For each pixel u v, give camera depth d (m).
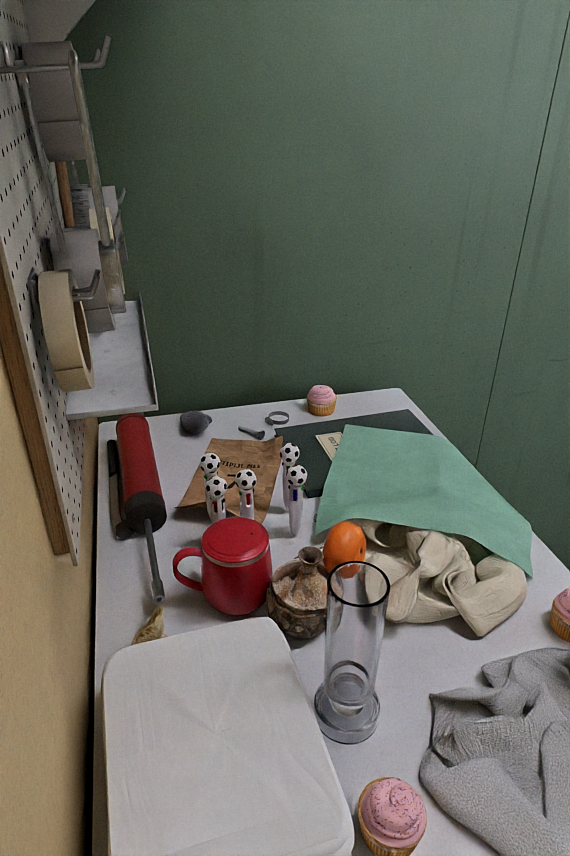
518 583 0.768
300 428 1.146
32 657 0.454
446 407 1.490
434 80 1.096
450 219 1.241
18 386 0.499
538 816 0.551
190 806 0.500
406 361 1.391
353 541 0.722
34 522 0.523
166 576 0.832
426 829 0.557
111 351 0.784
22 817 0.377
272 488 1.005
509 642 0.740
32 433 0.523
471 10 1.053
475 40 1.079
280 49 1.009
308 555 0.722
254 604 0.756
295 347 1.299
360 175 1.149
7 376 0.491
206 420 1.133
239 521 0.771
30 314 0.507
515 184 1.238
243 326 1.244
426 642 0.739
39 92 0.604
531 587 0.819
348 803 0.576
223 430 1.170
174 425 1.184
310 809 0.498
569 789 0.577
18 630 0.424
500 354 1.450
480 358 1.441
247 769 0.527
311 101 1.061
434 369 1.422
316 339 1.302
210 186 1.090
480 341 1.415
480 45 1.086
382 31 1.034
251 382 1.315
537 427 1.604
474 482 1.013
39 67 0.452
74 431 0.699
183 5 0.945
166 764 0.531
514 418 1.567
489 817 0.550
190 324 1.212
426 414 1.485
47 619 0.525
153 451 1.036
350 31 1.022
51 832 0.444
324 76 1.047
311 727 0.562
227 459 1.076
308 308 1.261
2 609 0.391
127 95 0.986
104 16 0.926
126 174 1.045
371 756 0.615
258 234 1.156
